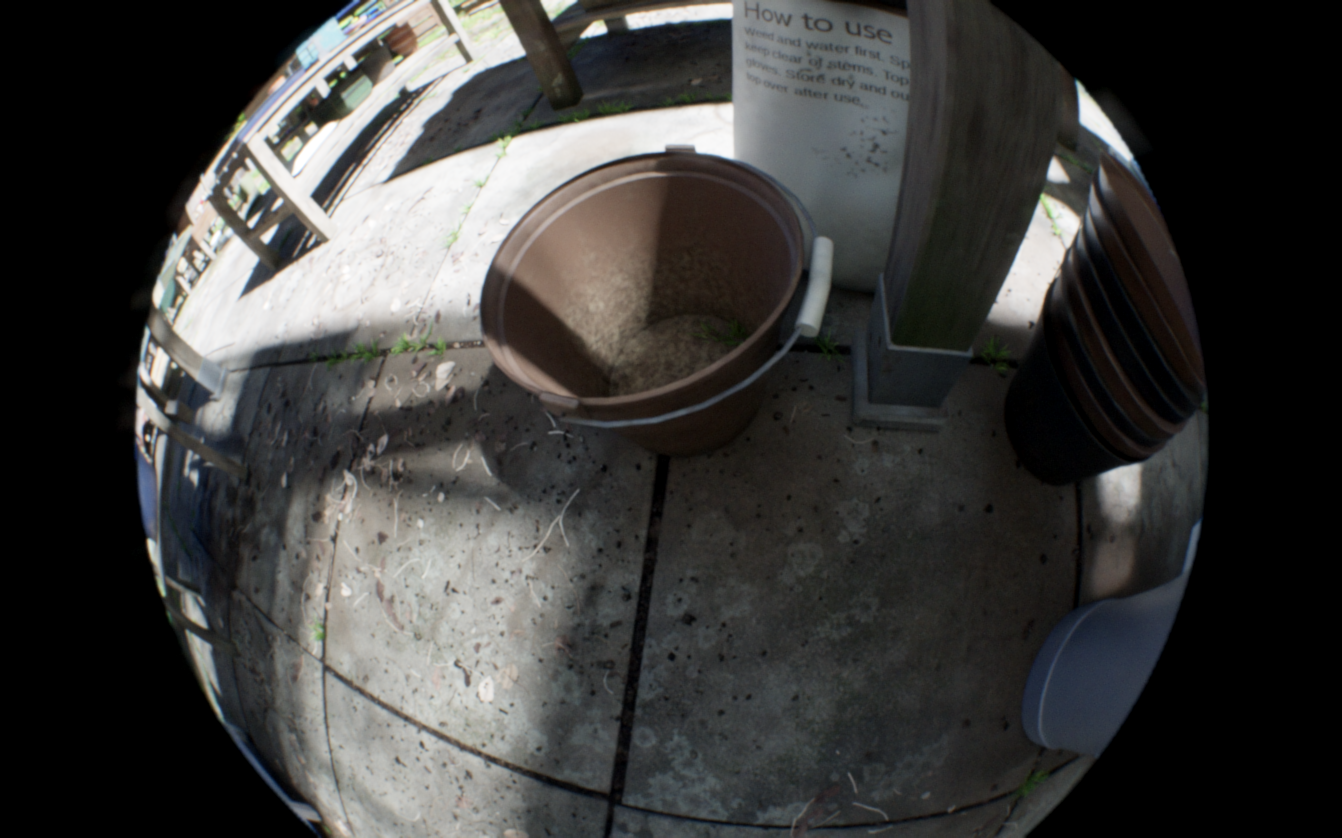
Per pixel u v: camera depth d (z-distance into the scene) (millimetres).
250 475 793
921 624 449
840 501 522
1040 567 427
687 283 596
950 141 190
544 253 479
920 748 389
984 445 501
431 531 622
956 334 365
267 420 841
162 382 1172
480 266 796
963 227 250
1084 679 250
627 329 636
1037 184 187
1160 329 156
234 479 825
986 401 518
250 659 622
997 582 439
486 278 419
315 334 891
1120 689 161
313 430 764
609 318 603
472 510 619
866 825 366
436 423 688
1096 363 260
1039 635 396
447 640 558
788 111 378
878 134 351
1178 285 169
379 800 466
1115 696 164
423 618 576
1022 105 137
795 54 310
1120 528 397
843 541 505
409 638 569
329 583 640
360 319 847
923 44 161
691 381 328
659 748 459
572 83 922
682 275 585
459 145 1046
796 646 475
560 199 457
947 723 392
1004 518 463
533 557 577
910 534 489
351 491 686
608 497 585
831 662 459
